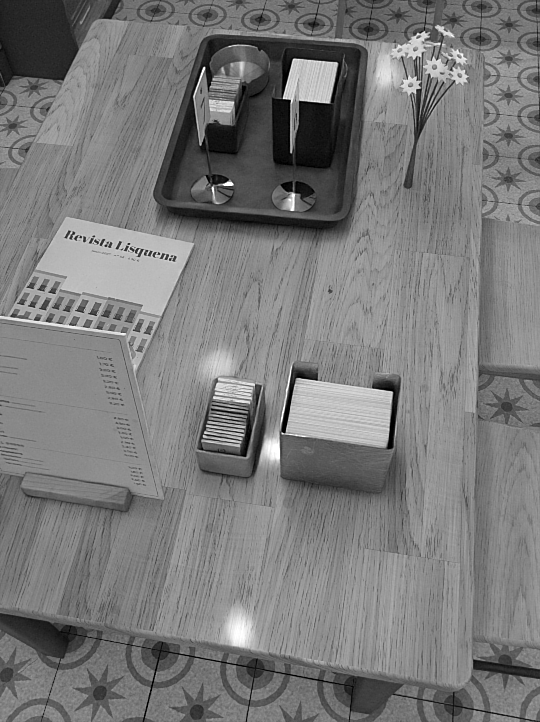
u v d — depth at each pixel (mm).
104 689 1450
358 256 1065
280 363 968
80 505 866
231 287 1038
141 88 1281
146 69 1310
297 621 790
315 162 1151
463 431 908
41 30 2329
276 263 1061
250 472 871
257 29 2622
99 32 1372
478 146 1185
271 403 935
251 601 802
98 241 1082
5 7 2280
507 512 1152
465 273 1043
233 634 784
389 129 1211
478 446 1215
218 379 871
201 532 845
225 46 1300
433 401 932
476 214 1104
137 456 790
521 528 1138
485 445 1215
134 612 798
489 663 1269
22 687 1455
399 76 1285
